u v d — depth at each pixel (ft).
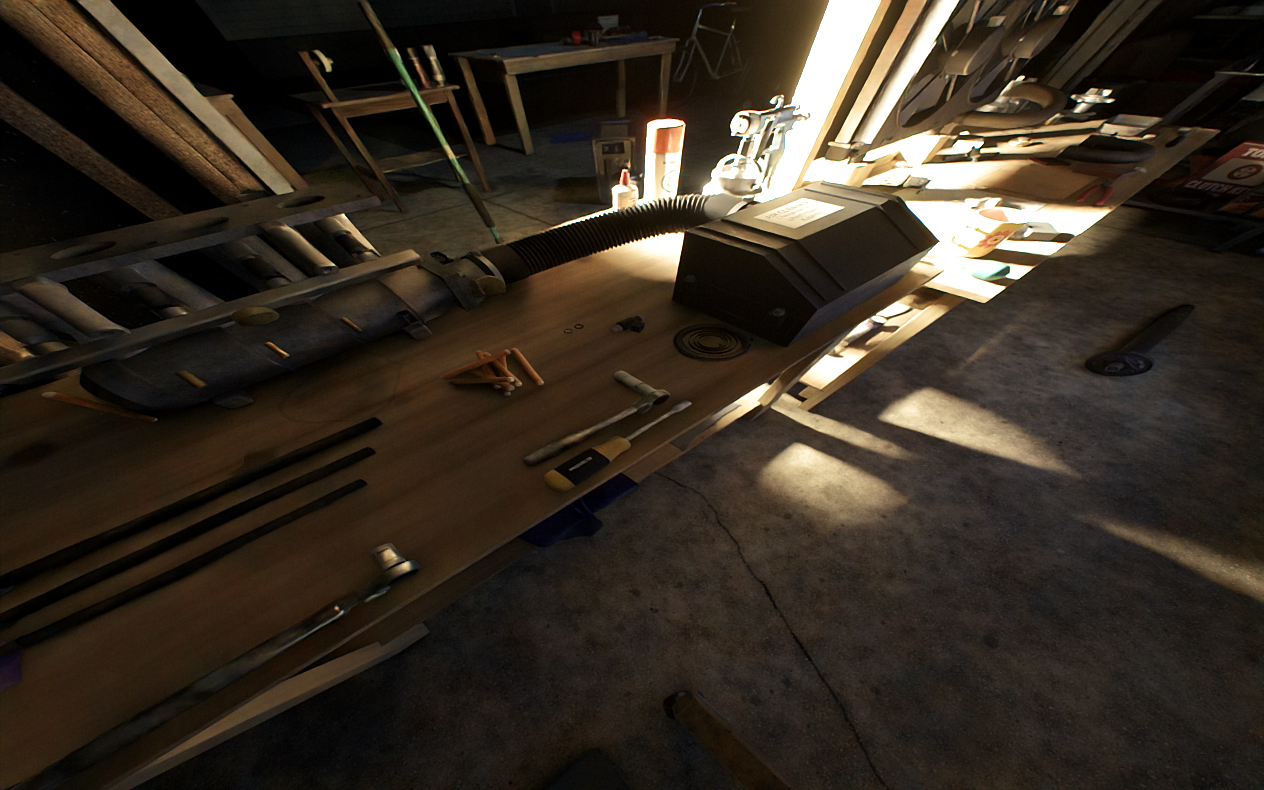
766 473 3.998
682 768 2.539
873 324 4.512
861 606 3.151
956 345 5.246
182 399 1.409
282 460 1.323
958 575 3.290
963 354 5.123
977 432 4.276
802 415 4.500
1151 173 3.375
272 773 2.573
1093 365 4.834
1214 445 4.086
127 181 1.789
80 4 1.264
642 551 3.494
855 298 1.685
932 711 2.699
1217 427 4.239
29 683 0.949
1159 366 4.883
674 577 3.338
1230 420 4.297
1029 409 4.474
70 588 1.058
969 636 2.992
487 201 9.018
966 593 3.195
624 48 10.275
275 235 1.195
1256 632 2.962
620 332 1.813
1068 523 3.566
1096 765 2.499
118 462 1.387
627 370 1.639
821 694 2.778
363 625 1.016
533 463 1.298
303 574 1.108
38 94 1.614
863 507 3.722
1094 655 2.891
